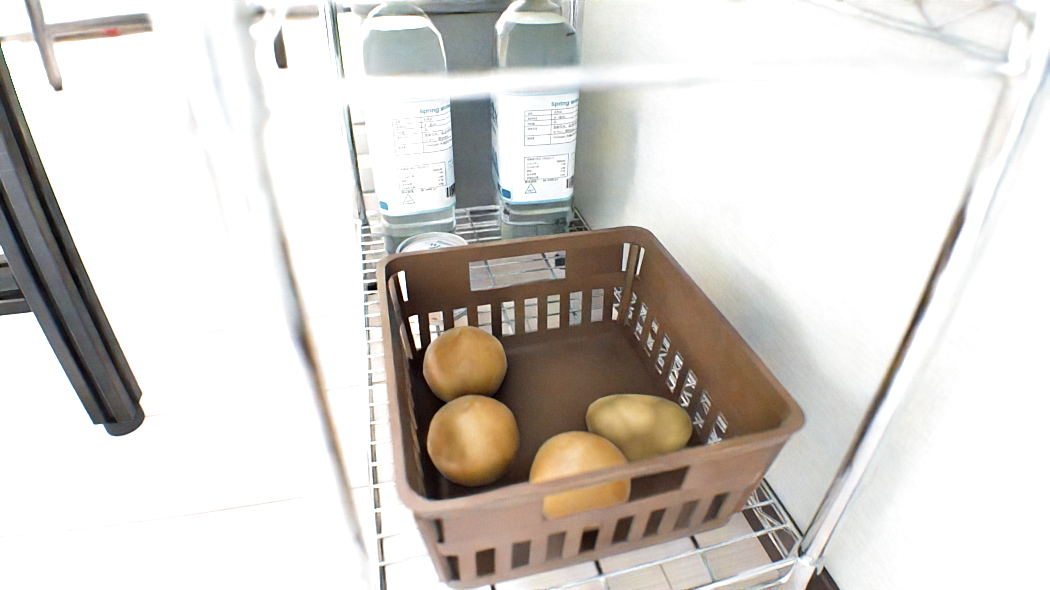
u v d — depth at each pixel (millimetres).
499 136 666
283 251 174
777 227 475
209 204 1095
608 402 462
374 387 539
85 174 1214
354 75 1831
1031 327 275
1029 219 270
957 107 302
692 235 613
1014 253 280
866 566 410
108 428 619
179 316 810
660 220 682
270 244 169
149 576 493
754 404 398
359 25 732
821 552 387
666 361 514
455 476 424
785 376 489
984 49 235
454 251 512
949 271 263
